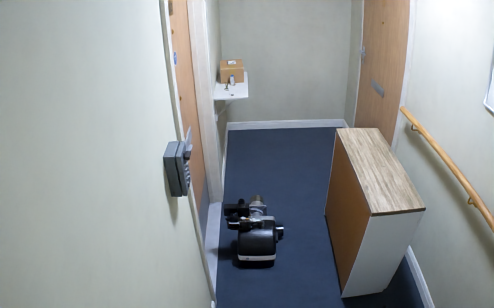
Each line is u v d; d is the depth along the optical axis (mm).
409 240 1425
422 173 1779
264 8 2909
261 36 3073
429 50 1556
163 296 782
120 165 585
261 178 2848
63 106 375
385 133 2373
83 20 410
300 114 3559
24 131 284
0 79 233
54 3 318
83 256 401
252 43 3115
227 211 1915
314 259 2026
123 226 575
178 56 1550
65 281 337
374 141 1827
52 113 346
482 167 1131
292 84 3362
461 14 1140
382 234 1390
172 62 973
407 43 1818
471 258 1153
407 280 1750
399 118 2069
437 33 1425
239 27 3020
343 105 3491
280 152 3202
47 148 334
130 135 646
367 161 1650
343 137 1882
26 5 257
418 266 1732
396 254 1486
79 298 362
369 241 1417
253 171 2945
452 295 1261
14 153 264
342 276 1742
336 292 1769
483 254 1053
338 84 3351
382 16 2148
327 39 3074
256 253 1921
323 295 1762
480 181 1146
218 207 2534
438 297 1408
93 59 461
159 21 856
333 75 3295
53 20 325
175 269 950
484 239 1066
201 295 1369
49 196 332
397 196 1382
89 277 407
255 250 1917
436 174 1597
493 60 956
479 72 1096
